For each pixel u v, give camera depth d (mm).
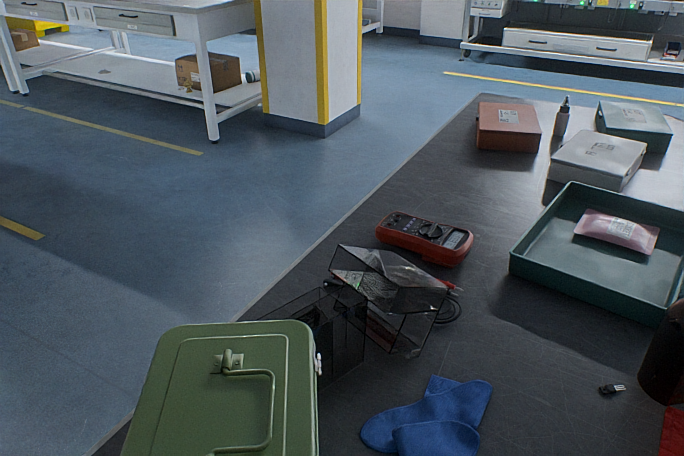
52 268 2245
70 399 1647
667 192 1025
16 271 2228
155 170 3070
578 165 1024
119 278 2181
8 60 4229
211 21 3088
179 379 423
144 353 1814
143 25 3201
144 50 5634
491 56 5295
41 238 2449
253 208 2676
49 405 1627
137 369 1751
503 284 782
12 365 1771
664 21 4539
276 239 2426
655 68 4348
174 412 395
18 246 2393
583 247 857
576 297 748
